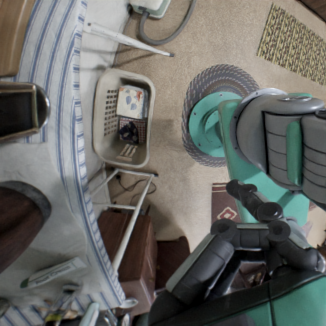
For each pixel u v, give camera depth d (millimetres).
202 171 1010
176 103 883
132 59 666
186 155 936
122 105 564
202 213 998
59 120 84
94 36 352
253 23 1164
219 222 67
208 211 1032
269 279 1204
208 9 931
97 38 378
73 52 95
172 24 798
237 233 60
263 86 1281
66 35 81
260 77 1257
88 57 350
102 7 334
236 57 1115
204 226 1001
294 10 1410
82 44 291
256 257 60
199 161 993
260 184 318
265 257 55
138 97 623
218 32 1006
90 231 91
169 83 843
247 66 1178
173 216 838
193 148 963
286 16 1352
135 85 696
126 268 234
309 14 1544
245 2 1095
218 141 944
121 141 621
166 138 847
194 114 909
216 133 885
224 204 1121
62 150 85
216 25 988
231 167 285
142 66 716
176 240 819
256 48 1208
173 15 789
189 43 893
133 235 411
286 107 190
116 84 557
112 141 543
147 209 671
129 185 649
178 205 876
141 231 468
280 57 1353
